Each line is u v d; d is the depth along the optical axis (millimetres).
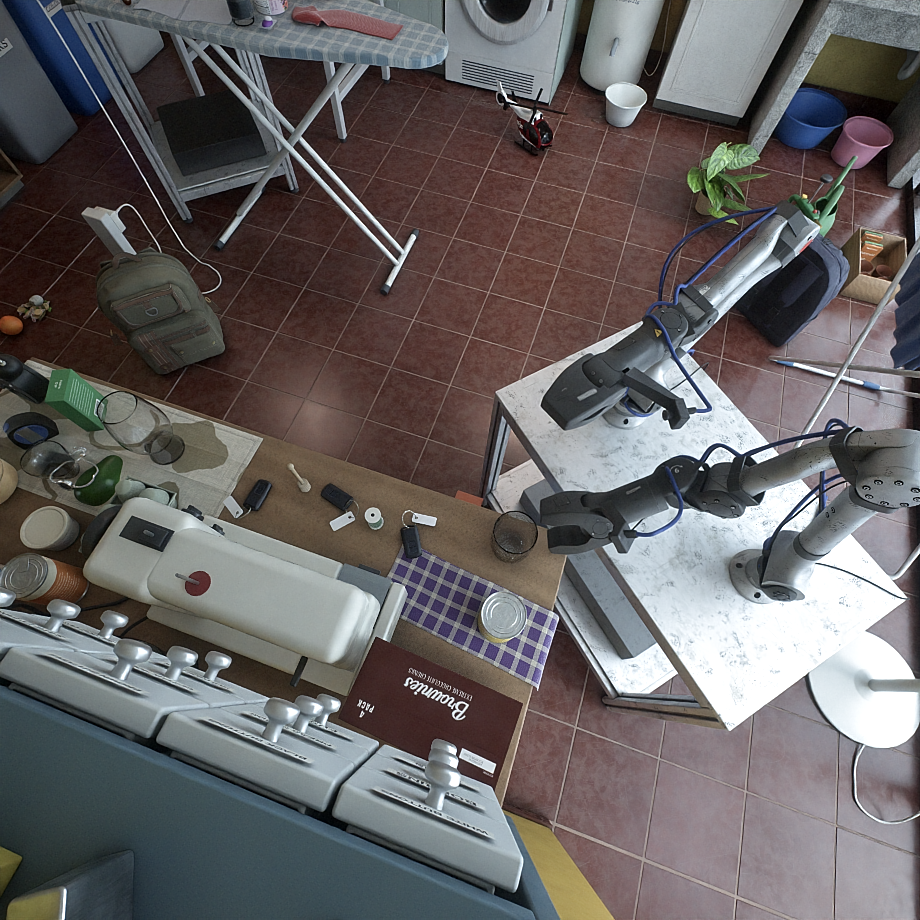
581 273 2251
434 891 241
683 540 1006
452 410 1950
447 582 927
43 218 2315
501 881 257
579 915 784
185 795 255
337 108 2419
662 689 1561
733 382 2031
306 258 2251
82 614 892
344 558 943
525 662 874
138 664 388
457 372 2022
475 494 1810
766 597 948
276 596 630
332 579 649
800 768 1482
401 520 976
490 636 819
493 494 1653
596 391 771
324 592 633
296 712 312
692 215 2417
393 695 595
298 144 2563
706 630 937
